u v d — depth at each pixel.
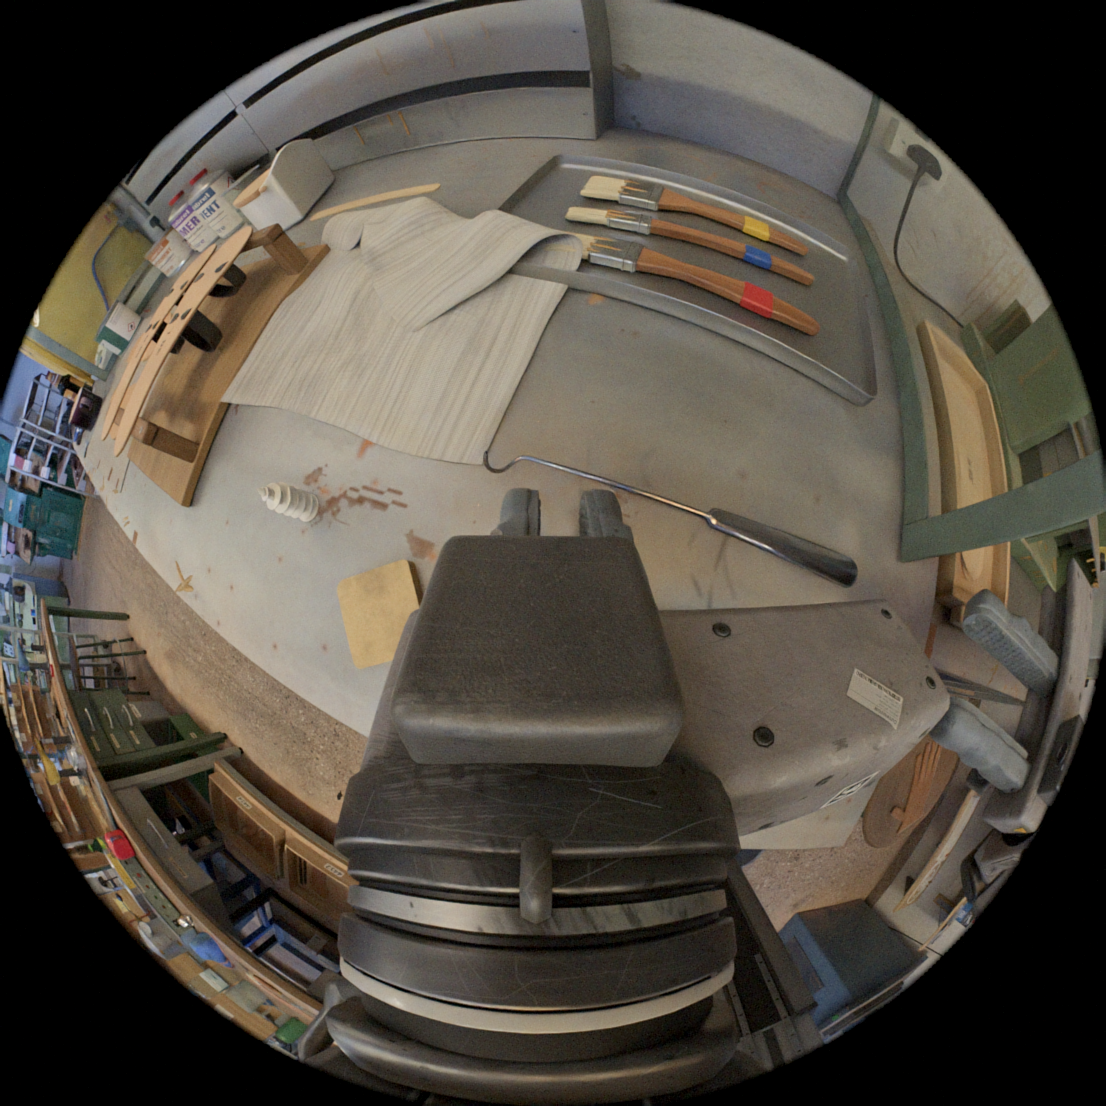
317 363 0.230
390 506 0.210
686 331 0.206
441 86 0.191
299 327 0.239
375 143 0.256
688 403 0.201
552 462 0.201
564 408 0.207
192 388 0.240
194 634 1.223
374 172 0.281
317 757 1.102
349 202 0.267
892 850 0.783
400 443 0.213
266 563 0.216
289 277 0.241
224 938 0.227
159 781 0.607
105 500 0.273
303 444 0.223
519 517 0.132
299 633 0.208
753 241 0.210
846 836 0.154
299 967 0.929
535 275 0.211
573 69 0.129
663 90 0.168
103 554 1.452
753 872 0.899
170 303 0.185
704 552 0.191
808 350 0.196
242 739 1.141
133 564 1.352
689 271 0.198
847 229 0.209
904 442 0.180
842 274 0.200
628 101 0.208
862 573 0.179
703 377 0.202
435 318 0.215
